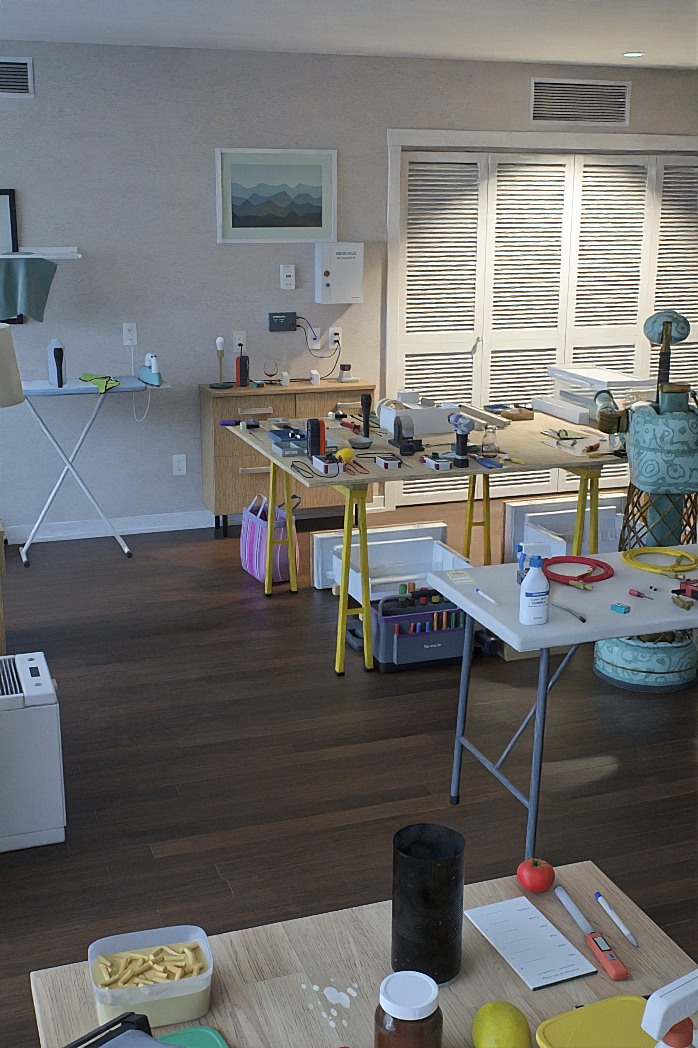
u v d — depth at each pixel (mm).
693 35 5500
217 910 3154
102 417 6404
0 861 3377
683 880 3303
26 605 5451
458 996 1655
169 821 3596
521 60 6594
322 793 3768
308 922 1820
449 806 3693
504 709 4386
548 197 6990
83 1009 1625
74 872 3325
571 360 7304
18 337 6158
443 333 6978
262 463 6441
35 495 6387
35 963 2934
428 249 6822
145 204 6205
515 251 7016
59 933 3053
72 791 3772
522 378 7235
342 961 1729
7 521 6372
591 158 7016
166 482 6611
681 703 4446
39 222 6053
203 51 6113
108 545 6375
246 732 4188
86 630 5147
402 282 6814
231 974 1699
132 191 6167
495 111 6715
